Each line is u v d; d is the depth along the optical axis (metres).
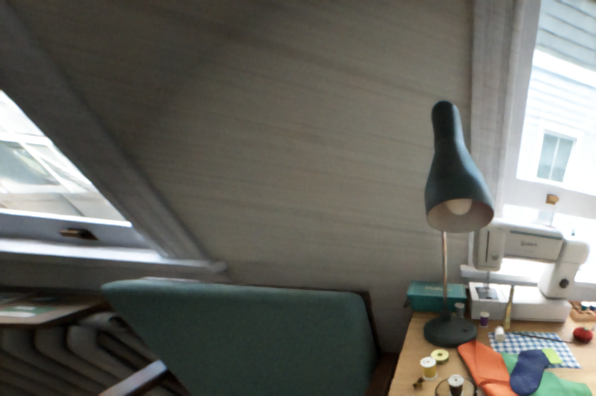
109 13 0.365
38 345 0.522
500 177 0.604
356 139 0.517
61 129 0.427
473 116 0.512
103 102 0.423
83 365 0.577
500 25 0.433
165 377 0.542
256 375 0.585
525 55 0.498
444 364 0.481
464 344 0.531
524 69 0.513
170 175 0.505
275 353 0.565
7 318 0.493
